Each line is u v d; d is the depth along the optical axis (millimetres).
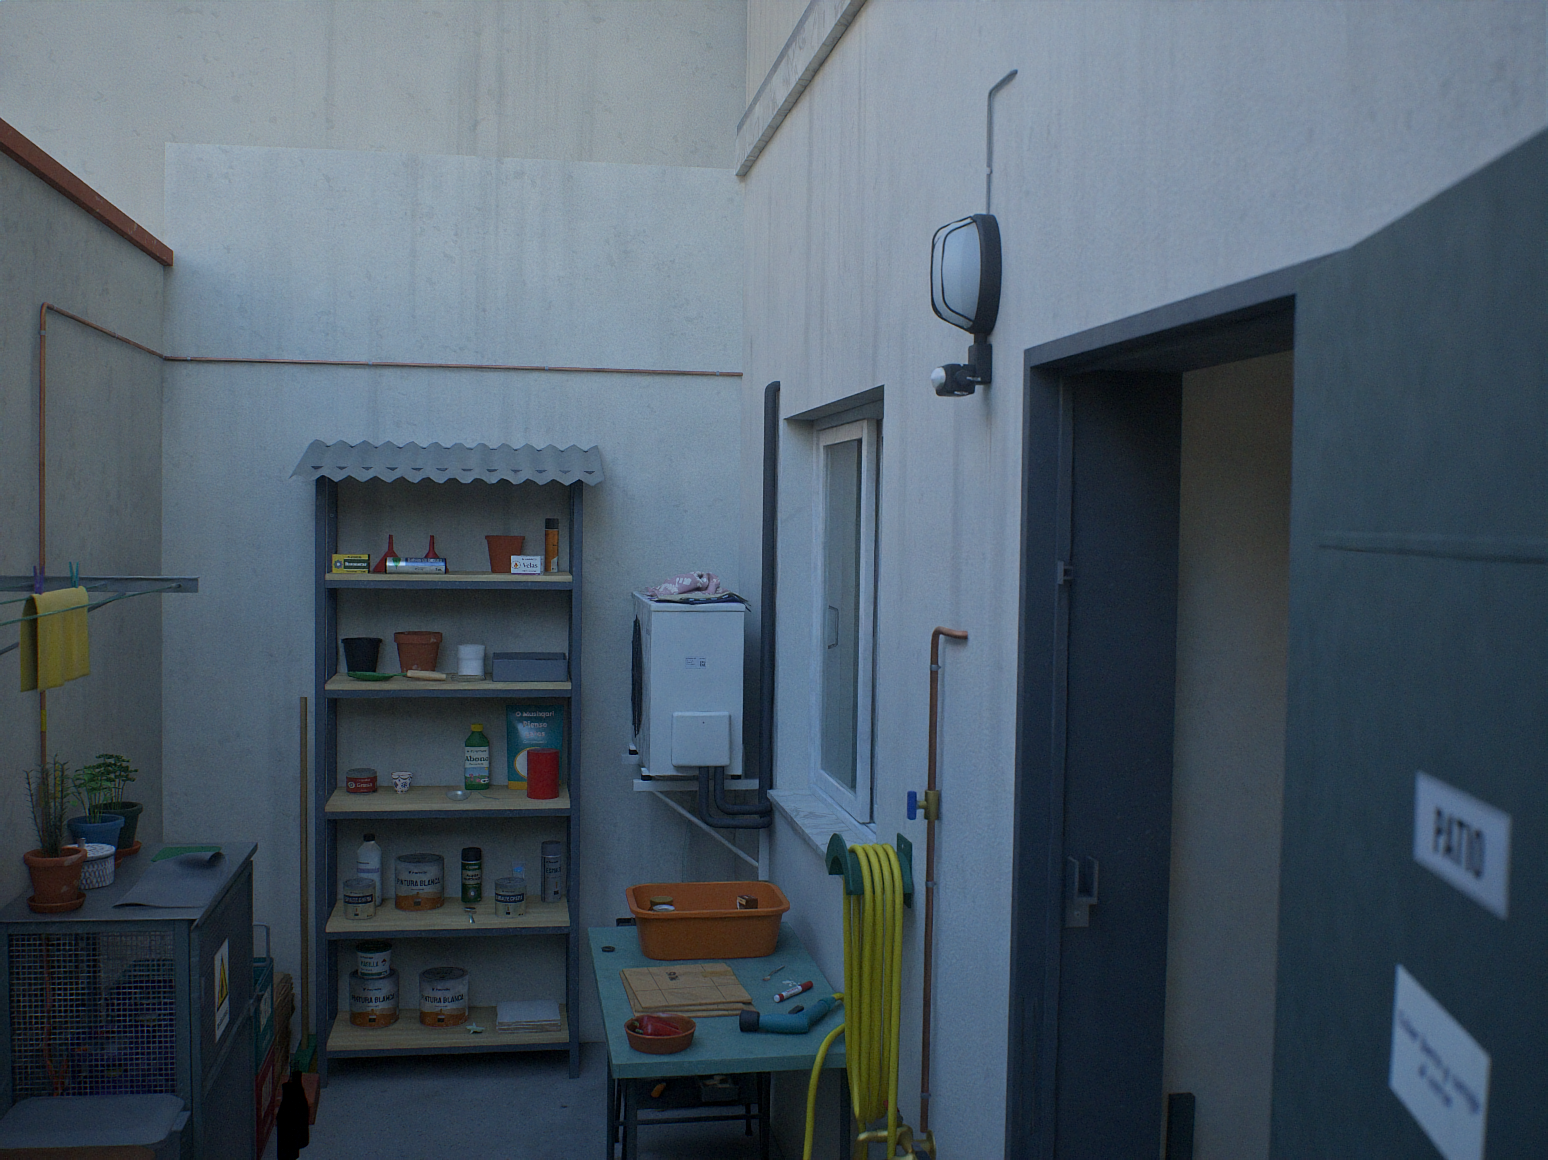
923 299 2836
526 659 4981
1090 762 2289
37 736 3522
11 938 3196
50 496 3612
